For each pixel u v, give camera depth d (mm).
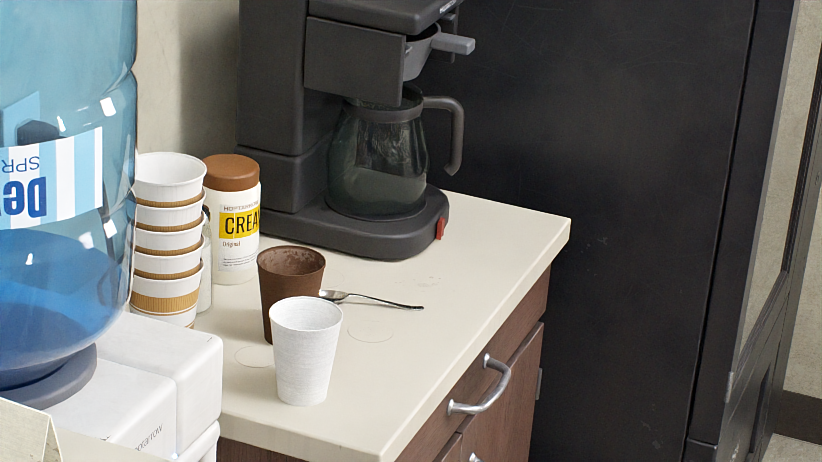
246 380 1924
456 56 2484
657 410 2575
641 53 2377
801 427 3441
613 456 2634
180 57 2232
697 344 2510
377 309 2101
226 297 2102
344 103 2216
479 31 2456
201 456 1653
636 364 2560
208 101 2338
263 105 2188
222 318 2052
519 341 2347
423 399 1915
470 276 2201
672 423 2574
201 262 1938
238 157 2123
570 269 2542
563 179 2492
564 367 2608
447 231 2320
